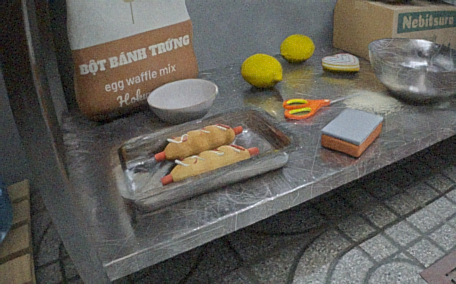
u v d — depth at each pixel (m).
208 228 0.475
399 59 0.875
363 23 0.944
